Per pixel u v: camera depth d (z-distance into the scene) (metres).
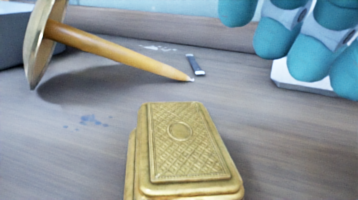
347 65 0.088
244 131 0.239
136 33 0.590
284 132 0.241
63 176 0.174
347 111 0.289
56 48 0.439
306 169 0.193
